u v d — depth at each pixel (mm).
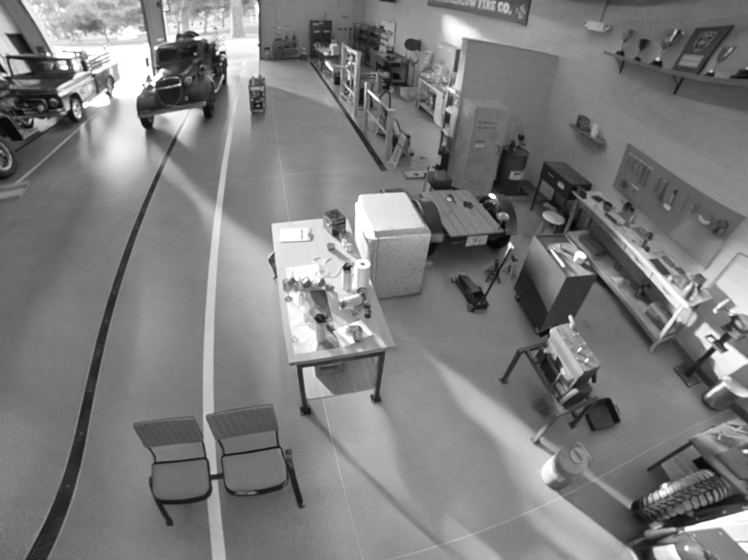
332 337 2943
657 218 4173
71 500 2418
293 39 15147
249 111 9510
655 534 2051
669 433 3162
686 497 2070
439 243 5402
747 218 3079
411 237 3978
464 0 7557
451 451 3138
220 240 5182
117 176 6672
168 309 4158
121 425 3000
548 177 5694
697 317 3716
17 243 4923
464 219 4911
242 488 2386
